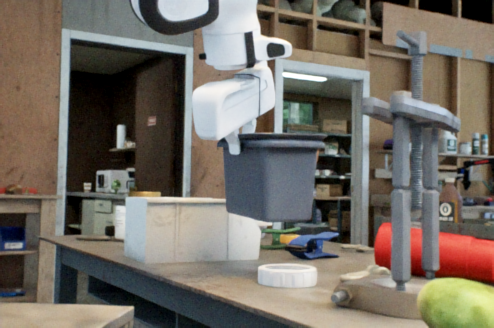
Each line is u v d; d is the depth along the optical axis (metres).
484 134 6.418
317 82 8.471
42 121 4.347
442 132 6.173
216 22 0.914
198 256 1.198
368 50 5.884
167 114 5.052
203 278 0.977
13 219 4.229
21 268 4.243
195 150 4.925
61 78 4.420
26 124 4.294
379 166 6.017
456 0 6.539
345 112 9.978
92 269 1.453
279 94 5.337
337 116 9.894
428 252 0.814
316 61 5.574
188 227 1.192
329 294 0.850
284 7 5.545
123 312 0.815
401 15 6.091
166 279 0.976
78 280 6.513
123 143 7.334
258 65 1.037
